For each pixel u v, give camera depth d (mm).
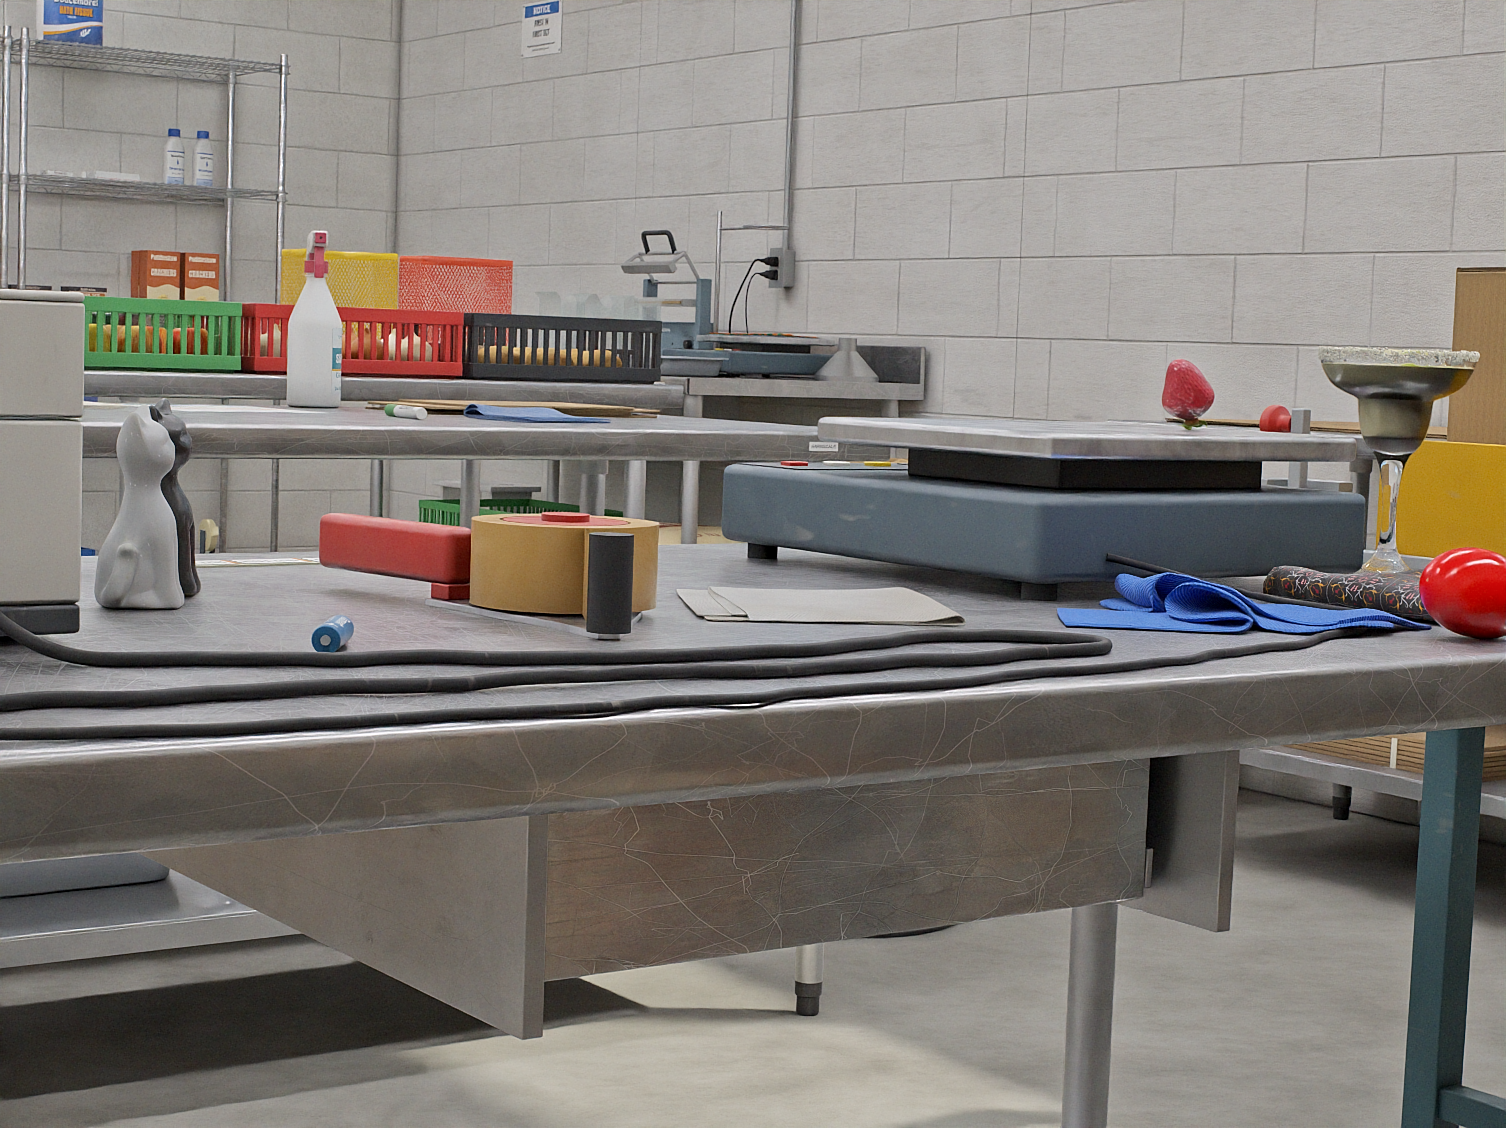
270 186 8651
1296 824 5216
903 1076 3280
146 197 8389
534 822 1162
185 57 8018
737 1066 3299
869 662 1205
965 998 3695
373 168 8877
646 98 7593
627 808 1248
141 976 3646
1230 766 1438
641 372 4596
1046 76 6126
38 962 2864
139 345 4025
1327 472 5419
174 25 8390
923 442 1684
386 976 3700
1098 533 1607
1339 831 5152
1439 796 2323
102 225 8307
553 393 4456
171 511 1374
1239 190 5611
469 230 8510
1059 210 6099
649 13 7569
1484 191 5060
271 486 8263
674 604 1497
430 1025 3443
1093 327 6010
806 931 1323
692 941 1279
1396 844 5030
